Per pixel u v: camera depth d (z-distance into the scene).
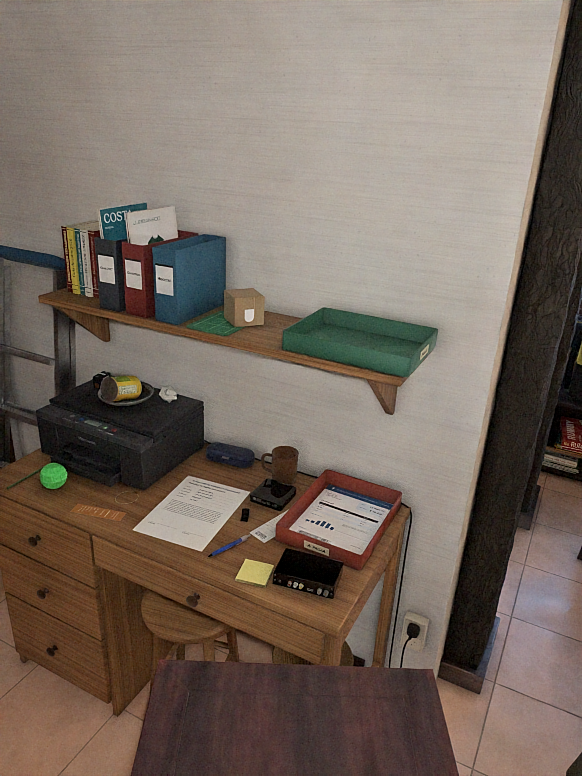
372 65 1.435
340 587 1.470
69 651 1.904
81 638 1.844
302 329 1.592
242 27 1.547
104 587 1.731
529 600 2.512
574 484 3.347
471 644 2.055
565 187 1.463
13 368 2.448
